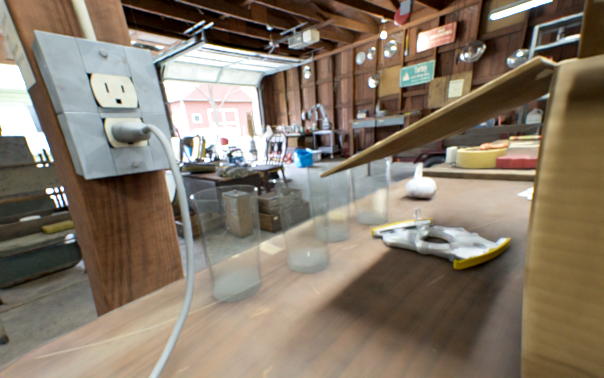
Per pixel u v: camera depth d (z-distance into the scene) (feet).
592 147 0.436
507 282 1.052
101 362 0.855
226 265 1.312
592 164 0.439
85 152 0.935
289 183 14.987
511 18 16.430
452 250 1.251
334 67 24.313
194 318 0.976
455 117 0.681
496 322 0.870
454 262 1.120
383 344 0.801
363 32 20.057
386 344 0.801
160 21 16.562
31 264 6.940
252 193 10.179
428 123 0.576
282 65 25.299
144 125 0.932
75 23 1.022
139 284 1.235
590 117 0.431
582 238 0.464
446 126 0.818
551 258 0.491
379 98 21.926
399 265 1.189
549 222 0.481
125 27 1.114
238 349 0.826
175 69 22.318
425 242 1.280
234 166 10.239
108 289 1.162
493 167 2.797
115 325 1.000
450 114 0.584
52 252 7.164
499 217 1.633
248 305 1.008
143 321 0.999
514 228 1.483
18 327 5.289
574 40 14.048
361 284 1.073
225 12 14.838
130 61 0.994
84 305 5.643
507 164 2.700
